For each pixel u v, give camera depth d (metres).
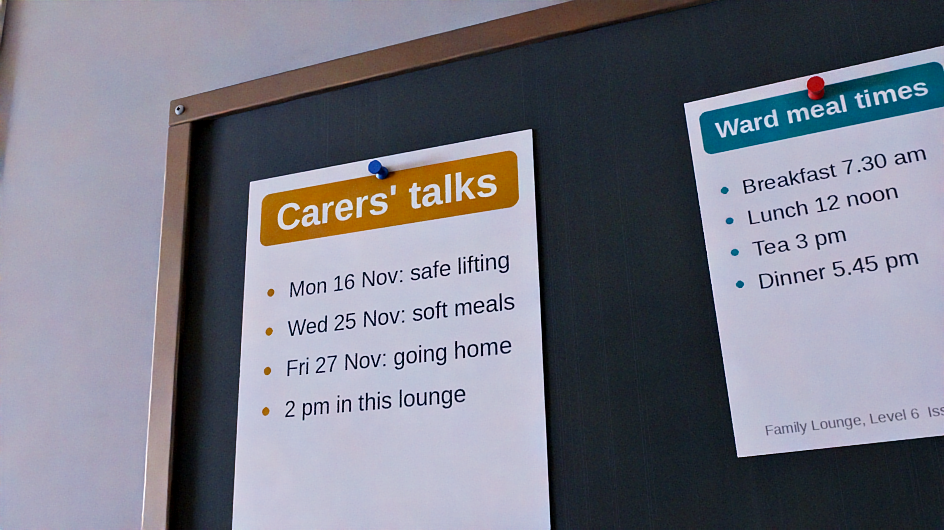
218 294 0.640
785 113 0.529
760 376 0.494
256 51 0.710
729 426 0.494
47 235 0.737
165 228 0.665
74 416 0.677
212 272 0.647
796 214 0.511
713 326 0.511
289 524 0.570
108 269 0.704
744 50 0.549
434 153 0.607
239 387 0.611
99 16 0.786
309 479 0.574
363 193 0.618
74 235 0.726
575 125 0.576
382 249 0.601
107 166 0.734
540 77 0.595
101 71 0.767
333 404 0.582
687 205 0.536
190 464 0.610
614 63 0.578
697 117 0.547
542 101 0.589
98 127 0.750
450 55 0.617
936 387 0.462
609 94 0.574
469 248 0.578
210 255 0.652
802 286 0.499
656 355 0.518
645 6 0.575
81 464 0.662
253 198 0.650
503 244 0.570
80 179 0.741
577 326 0.540
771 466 0.481
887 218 0.493
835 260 0.496
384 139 0.625
